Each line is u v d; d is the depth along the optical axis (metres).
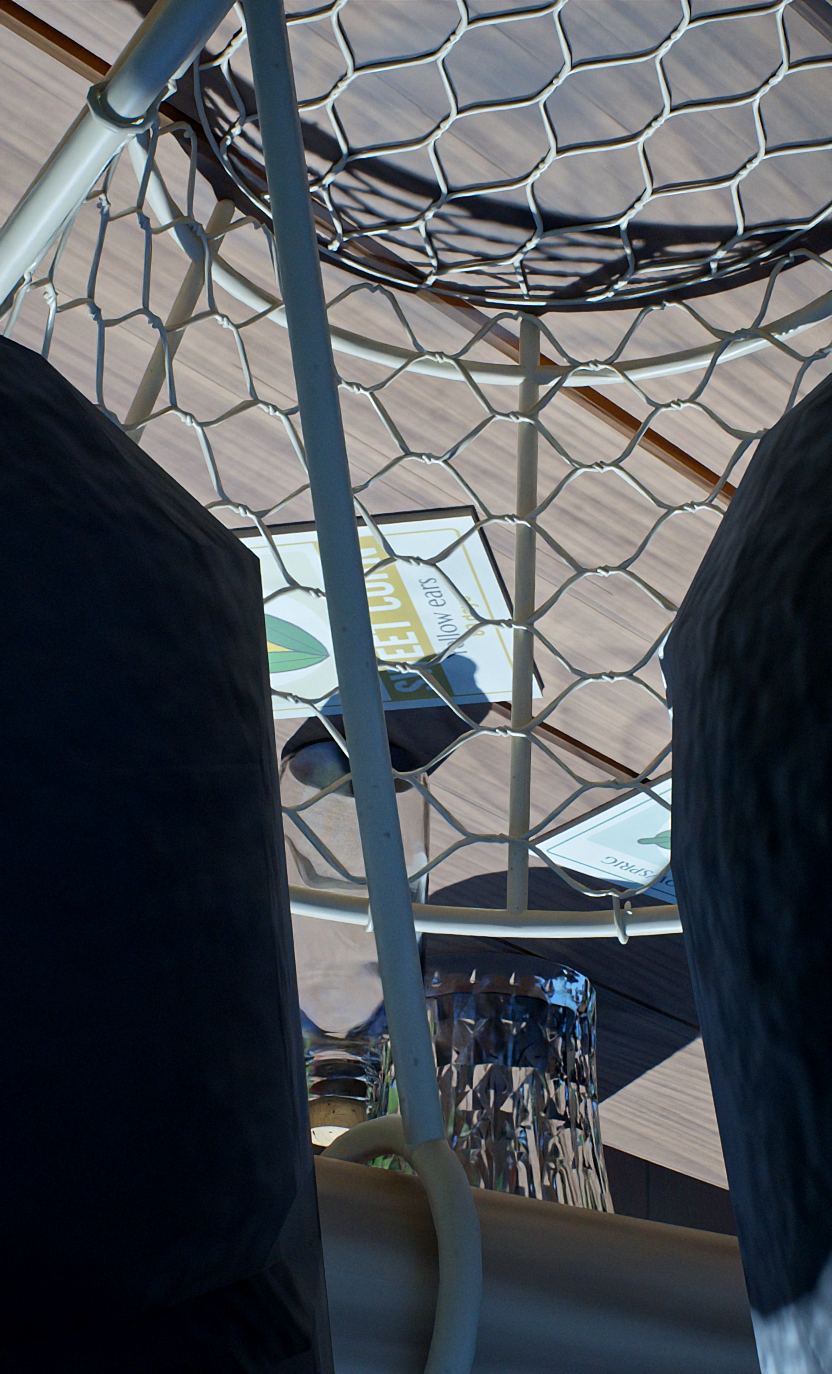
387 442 0.509
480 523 0.459
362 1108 0.593
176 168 0.434
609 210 0.441
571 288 0.462
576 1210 0.242
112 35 0.403
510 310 0.468
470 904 0.718
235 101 0.416
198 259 0.435
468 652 0.582
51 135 0.426
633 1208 2.282
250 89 0.415
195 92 0.414
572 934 0.449
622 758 0.633
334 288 0.464
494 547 0.544
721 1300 0.239
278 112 0.233
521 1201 0.238
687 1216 2.234
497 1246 0.229
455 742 0.452
